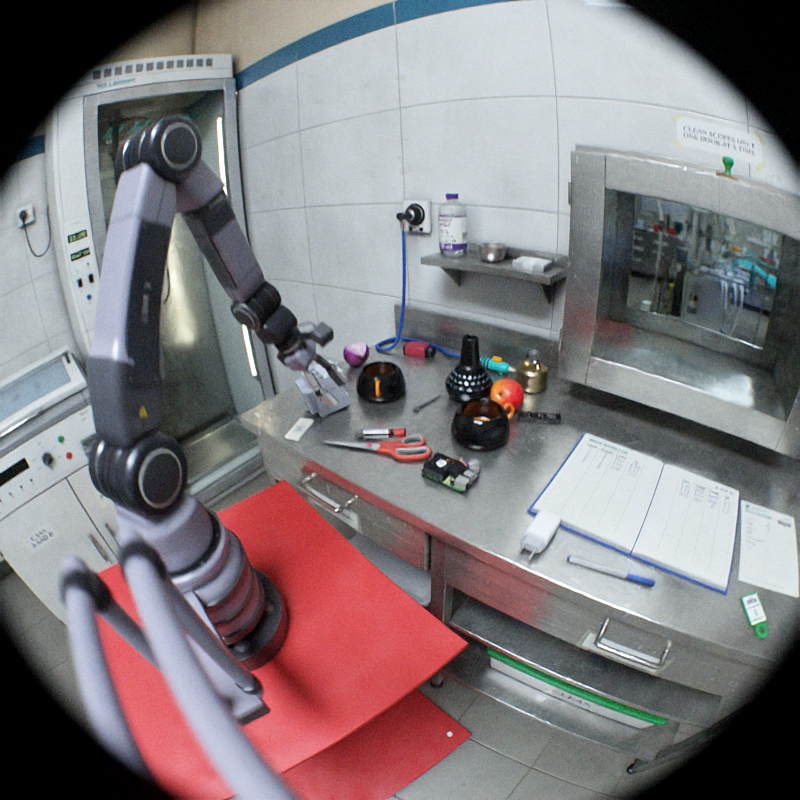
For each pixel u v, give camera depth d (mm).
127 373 332
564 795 682
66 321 1405
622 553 537
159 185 322
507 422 784
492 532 607
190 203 388
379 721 986
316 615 593
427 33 749
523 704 862
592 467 699
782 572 414
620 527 568
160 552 385
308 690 473
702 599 430
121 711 90
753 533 504
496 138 829
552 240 880
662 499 606
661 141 594
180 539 398
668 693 581
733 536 500
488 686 929
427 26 734
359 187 1151
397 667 510
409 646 542
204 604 421
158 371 372
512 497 670
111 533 1156
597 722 762
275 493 850
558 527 602
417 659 521
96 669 101
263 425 893
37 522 920
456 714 1007
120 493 340
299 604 611
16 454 834
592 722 766
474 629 831
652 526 559
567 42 580
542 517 590
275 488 864
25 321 1218
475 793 744
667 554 504
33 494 901
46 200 1099
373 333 1402
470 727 960
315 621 582
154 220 331
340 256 1335
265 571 669
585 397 936
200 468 1941
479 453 778
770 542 475
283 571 671
